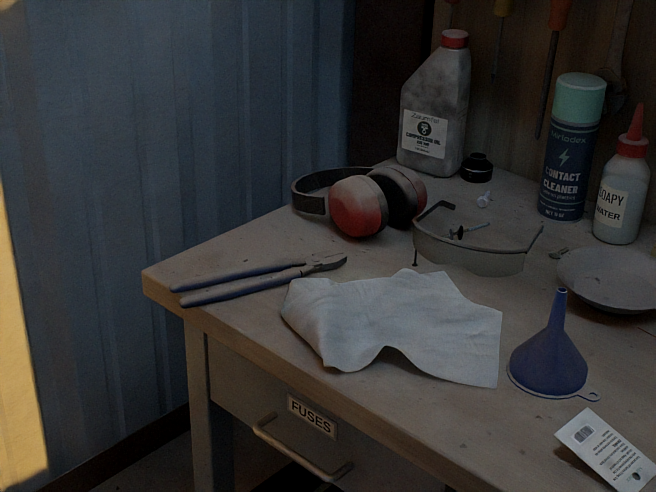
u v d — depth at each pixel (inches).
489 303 45.02
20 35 47.35
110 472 63.47
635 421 37.70
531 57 54.38
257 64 60.10
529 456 35.75
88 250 55.21
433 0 64.77
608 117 52.32
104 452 62.32
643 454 35.61
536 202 54.55
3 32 47.39
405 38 61.48
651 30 48.81
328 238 50.18
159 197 57.91
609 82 50.01
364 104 66.16
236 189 62.86
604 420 37.71
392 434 37.49
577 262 46.67
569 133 49.66
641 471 34.95
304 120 65.52
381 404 38.22
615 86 49.73
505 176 57.54
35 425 57.08
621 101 49.80
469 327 42.51
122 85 52.74
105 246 56.09
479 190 55.74
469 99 58.55
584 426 36.03
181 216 59.92
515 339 42.46
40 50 48.08
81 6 48.94
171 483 63.35
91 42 50.19
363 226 48.43
